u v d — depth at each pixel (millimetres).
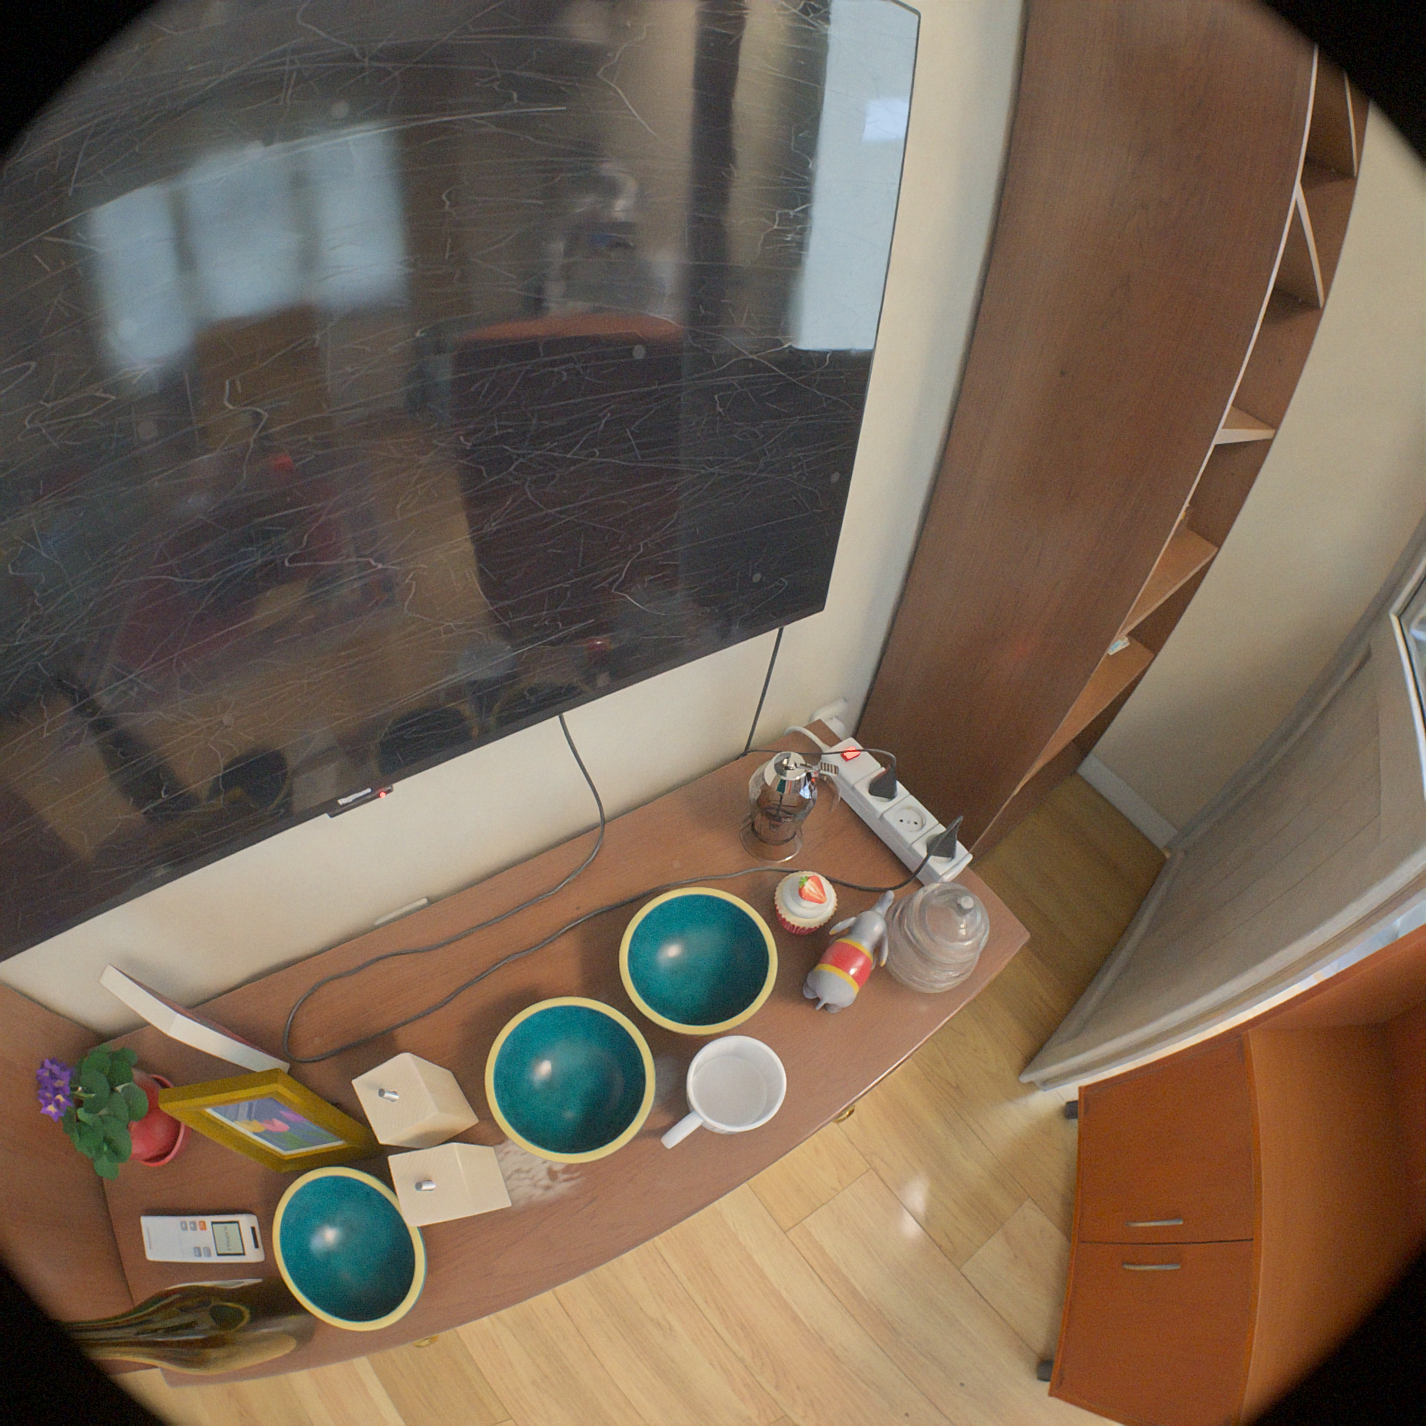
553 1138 403
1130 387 418
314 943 584
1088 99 274
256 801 332
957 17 251
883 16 187
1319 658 757
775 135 235
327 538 266
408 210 182
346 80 120
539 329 260
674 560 428
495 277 228
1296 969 386
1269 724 897
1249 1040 460
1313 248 296
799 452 424
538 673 423
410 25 113
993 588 673
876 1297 600
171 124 87
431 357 239
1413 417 424
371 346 217
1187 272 311
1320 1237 240
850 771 707
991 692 737
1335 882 365
